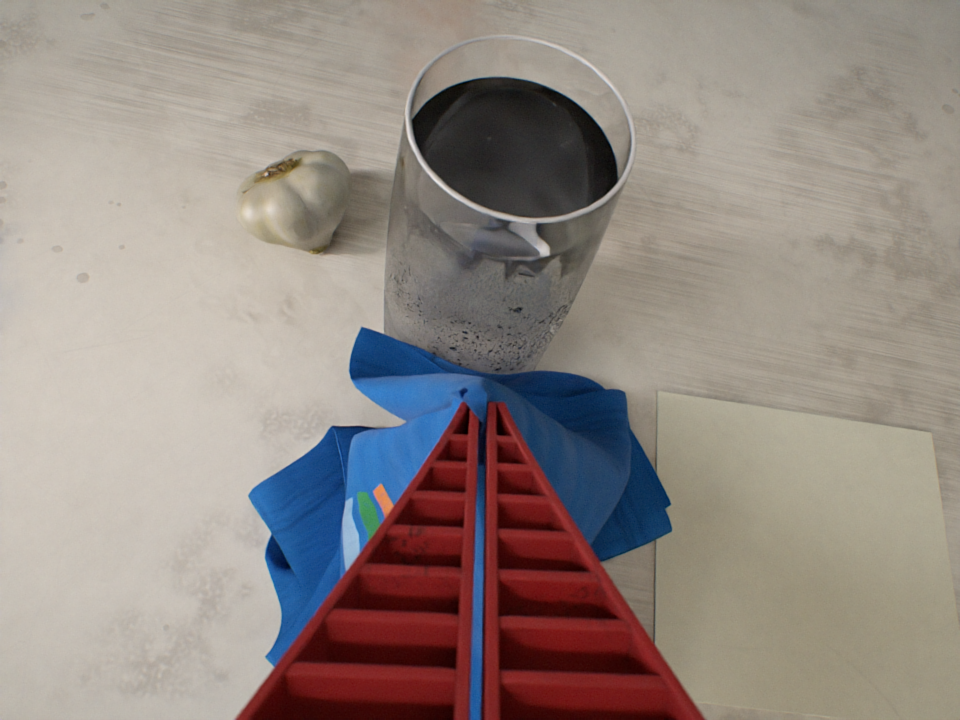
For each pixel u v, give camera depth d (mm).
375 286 345
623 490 288
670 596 308
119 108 362
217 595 286
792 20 450
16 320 315
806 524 328
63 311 320
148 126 360
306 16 400
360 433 282
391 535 150
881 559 327
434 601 142
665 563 313
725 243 381
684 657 299
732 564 317
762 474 334
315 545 287
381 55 397
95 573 283
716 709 295
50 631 273
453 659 133
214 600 285
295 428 314
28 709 263
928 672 311
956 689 309
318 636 128
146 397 311
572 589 140
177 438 306
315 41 394
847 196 404
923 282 389
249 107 373
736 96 420
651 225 379
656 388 344
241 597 286
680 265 372
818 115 424
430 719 123
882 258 391
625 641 130
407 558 152
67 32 375
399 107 385
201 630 280
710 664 300
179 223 343
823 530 328
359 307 339
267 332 329
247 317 330
